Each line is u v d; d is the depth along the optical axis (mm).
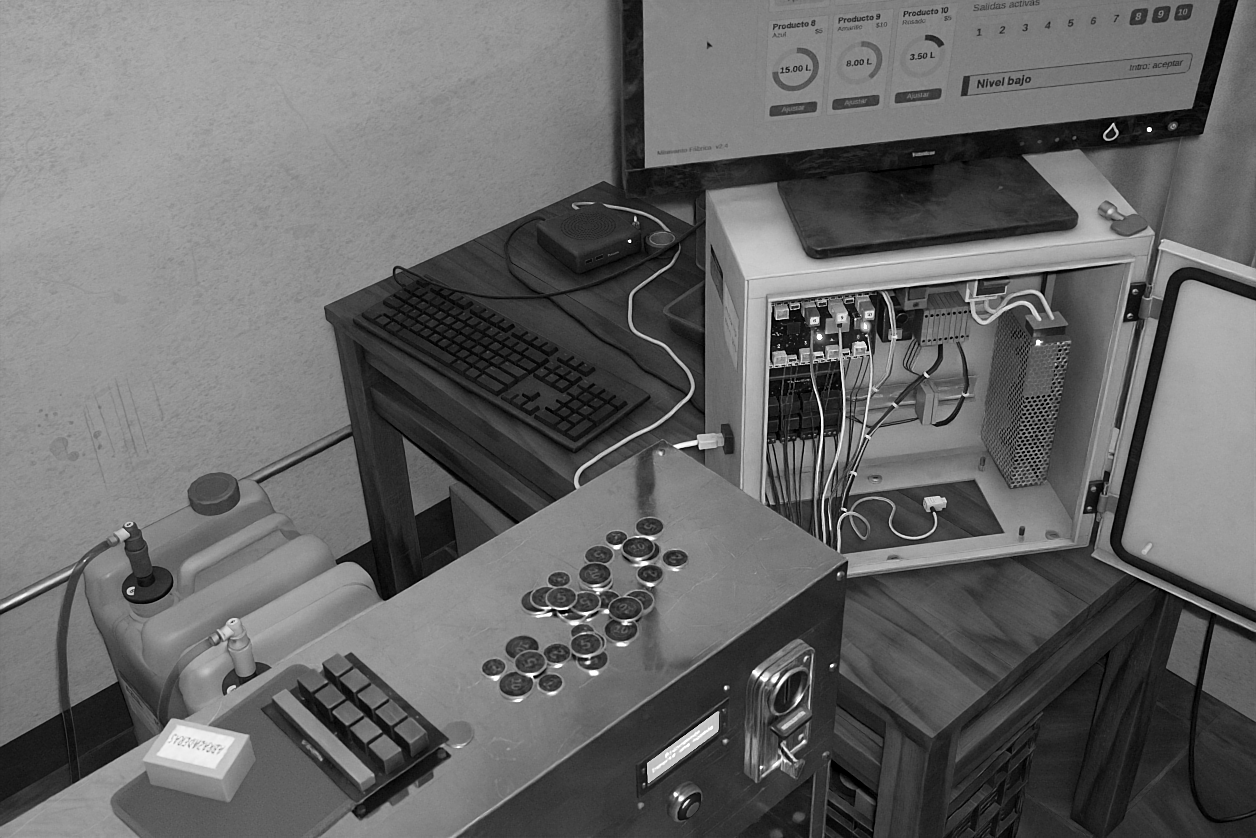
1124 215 1421
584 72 2299
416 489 2456
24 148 1740
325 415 2247
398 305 2042
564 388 1871
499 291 2102
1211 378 1423
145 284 1933
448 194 2219
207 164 1917
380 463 2214
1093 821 2024
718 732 1165
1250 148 1712
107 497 2040
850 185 1456
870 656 1510
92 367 1934
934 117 1391
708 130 1358
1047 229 1392
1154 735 2176
